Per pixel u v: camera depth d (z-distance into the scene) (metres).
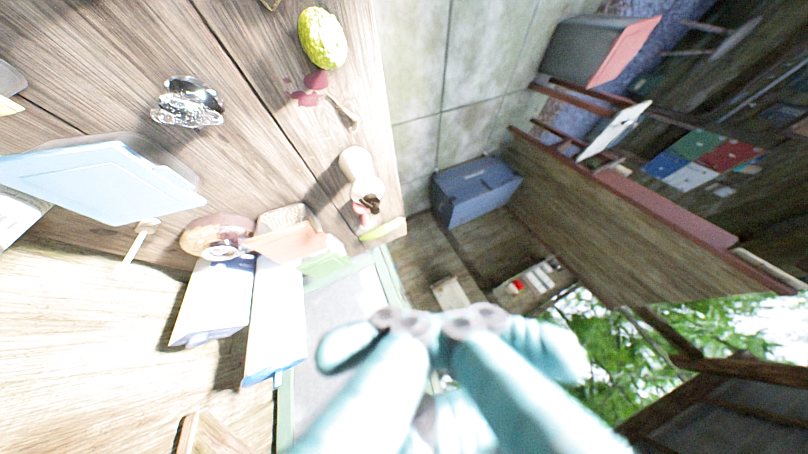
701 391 1.279
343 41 0.216
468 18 0.959
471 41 1.051
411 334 0.061
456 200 1.567
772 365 1.078
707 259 0.958
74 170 0.187
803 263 1.235
